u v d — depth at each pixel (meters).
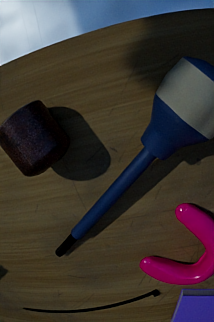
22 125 0.143
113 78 0.163
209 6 0.206
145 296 0.200
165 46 0.152
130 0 0.220
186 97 0.118
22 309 0.236
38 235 0.204
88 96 0.169
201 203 0.173
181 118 0.122
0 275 0.227
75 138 0.178
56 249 0.200
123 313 0.210
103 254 0.197
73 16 0.233
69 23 0.236
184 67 0.119
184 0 0.209
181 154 0.167
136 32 0.153
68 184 0.187
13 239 0.210
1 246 0.215
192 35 0.147
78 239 0.185
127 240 0.190
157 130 0.137
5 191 0.199
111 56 0.160
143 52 0.155
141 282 0.198
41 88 0.173
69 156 0.182
